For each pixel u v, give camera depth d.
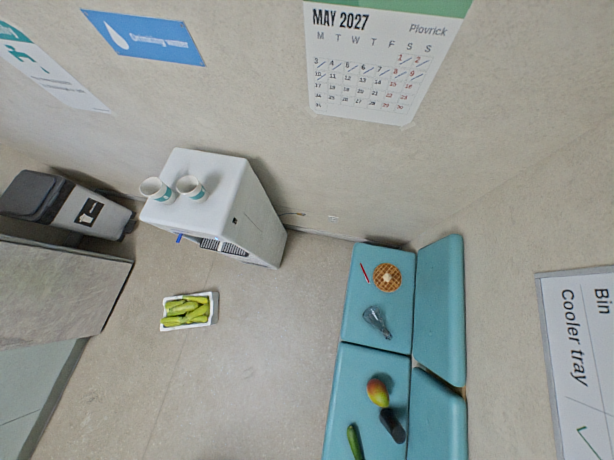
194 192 0.689
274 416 1.449
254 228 1.035
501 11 0.358
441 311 0.874
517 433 0.557
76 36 0.555
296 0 0.398
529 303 0.589
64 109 0.871
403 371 1.146
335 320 1.641
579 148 0.535
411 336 1.204
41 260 1.187
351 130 0.673
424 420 0.851
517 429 0.559
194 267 1.781
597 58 0.391
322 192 1.115
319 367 1.541
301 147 0.801
